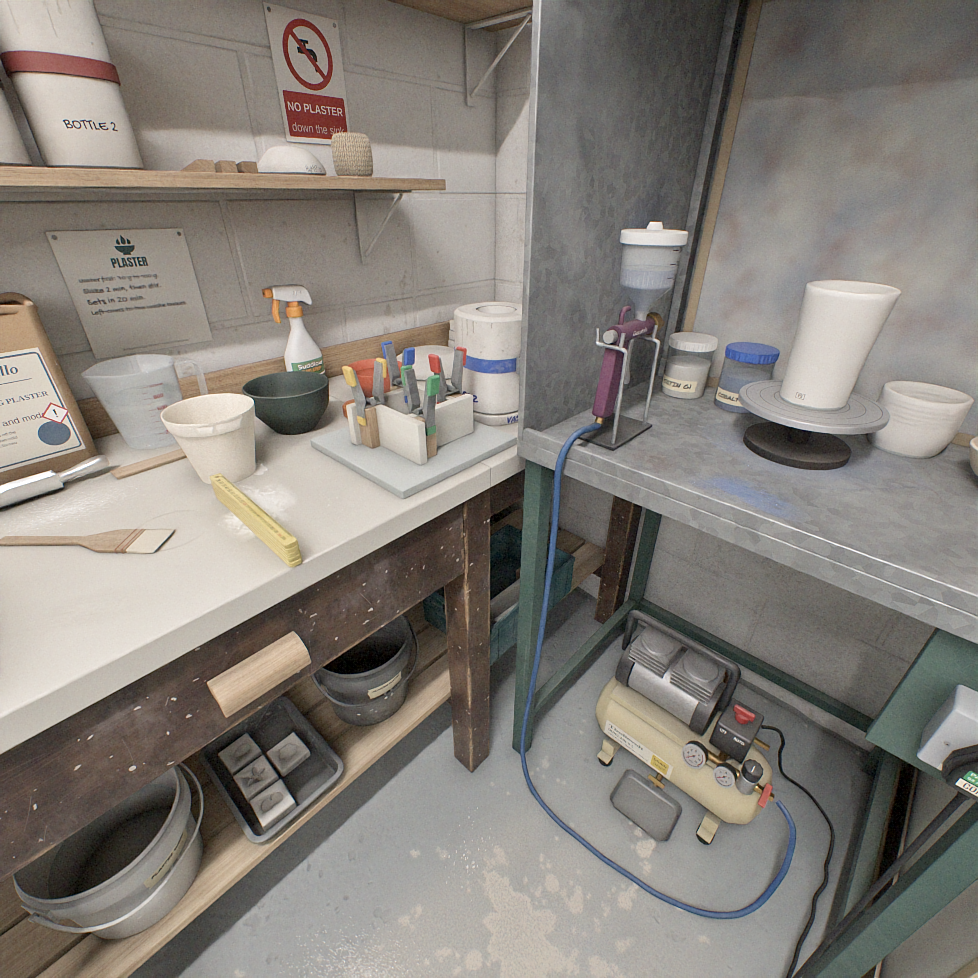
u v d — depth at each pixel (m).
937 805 0.957
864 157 0.753
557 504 0.782
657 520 1.394
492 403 0.931
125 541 0.627
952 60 0.660
